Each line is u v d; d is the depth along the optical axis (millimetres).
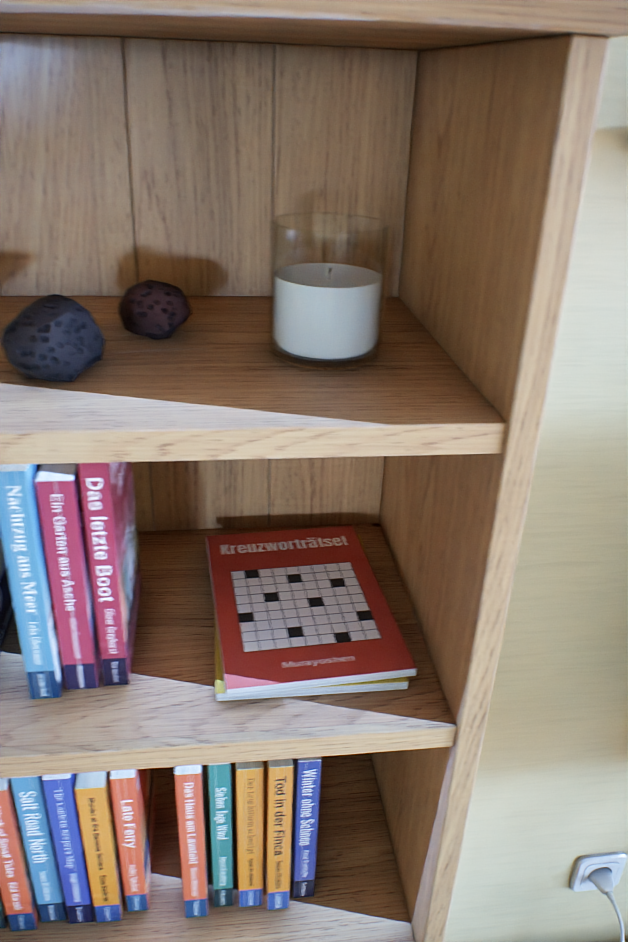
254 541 733
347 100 617
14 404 442
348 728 547
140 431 418
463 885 1146
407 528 686
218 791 640
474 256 493
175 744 528
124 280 659
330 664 583
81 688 570
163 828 783
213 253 658
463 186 511
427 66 587
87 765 523
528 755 1032
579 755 1046
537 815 1093
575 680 979
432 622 612
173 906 709
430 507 610
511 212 430
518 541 479
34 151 605
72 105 593
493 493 469
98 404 446
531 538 868
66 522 506
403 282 679
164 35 536
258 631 614
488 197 465
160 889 724
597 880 1150
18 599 519
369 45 566
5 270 643
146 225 641
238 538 736
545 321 414
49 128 599
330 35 460
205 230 649
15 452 414
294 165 634
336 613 639
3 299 640
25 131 597
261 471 759
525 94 406
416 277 635
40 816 628
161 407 446
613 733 1035
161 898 716
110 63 584
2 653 602
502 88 438
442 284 564
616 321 761
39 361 456
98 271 653
